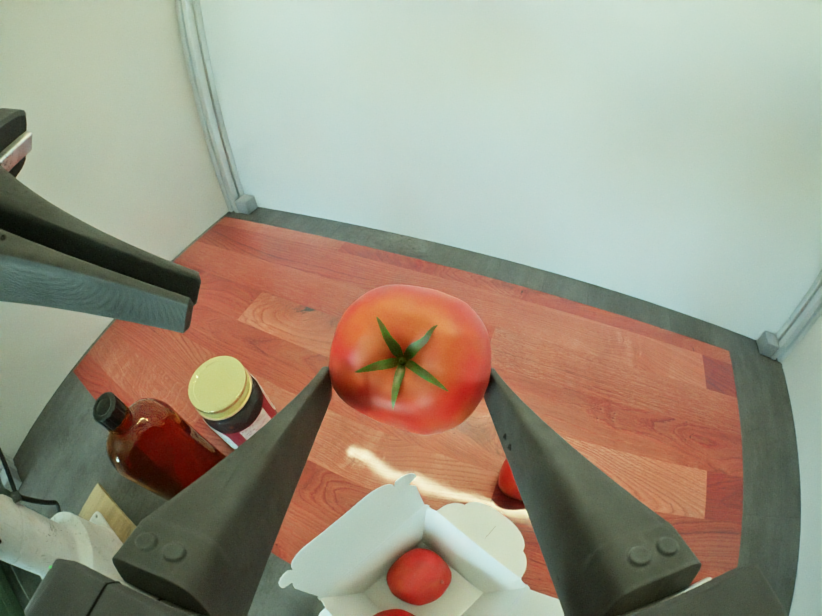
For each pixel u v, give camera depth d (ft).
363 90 1.731
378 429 1.448
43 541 0.532
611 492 0.195
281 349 1.745
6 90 0.650
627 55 1.083
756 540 0.829
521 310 1.885
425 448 1.385
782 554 0.703
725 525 0.944
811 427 0.995
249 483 0.214
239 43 1.700
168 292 0.282
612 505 0.181
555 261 2.032
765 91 0.792
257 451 0.251
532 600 0.680
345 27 1.475
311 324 1.856
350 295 1.996
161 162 1.962
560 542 0.195
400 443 1.403
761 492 0.987
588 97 1.312
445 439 1.409
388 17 1.373
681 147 1.240
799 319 1.265
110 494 1.130
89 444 1.290
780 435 1.158
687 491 1.111
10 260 0.172
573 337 1.745
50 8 0.611
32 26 0.575
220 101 2.097
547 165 1.649
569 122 1.441
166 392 1.550
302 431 0.334
